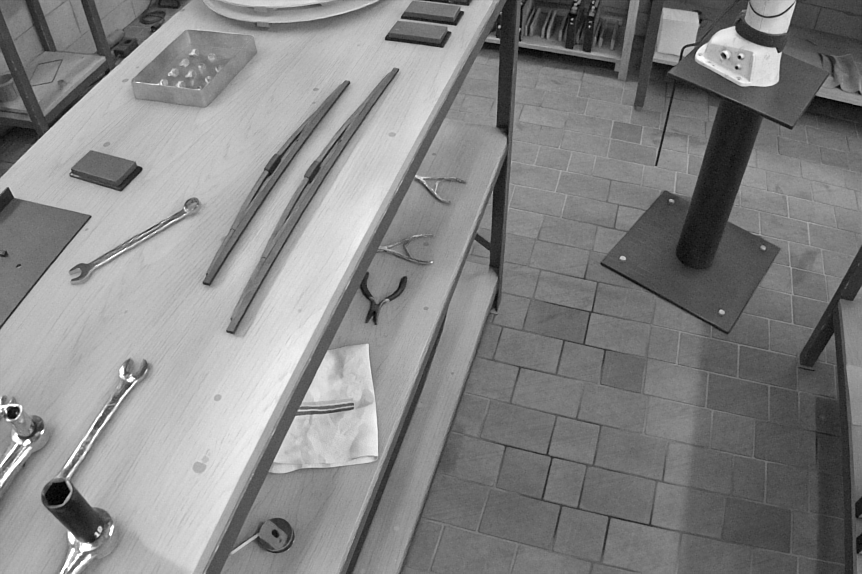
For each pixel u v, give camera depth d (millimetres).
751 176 2492
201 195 837
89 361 671
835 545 1558
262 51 1068
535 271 2181
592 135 2649
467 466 1742
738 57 1635
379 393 1156
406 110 948
